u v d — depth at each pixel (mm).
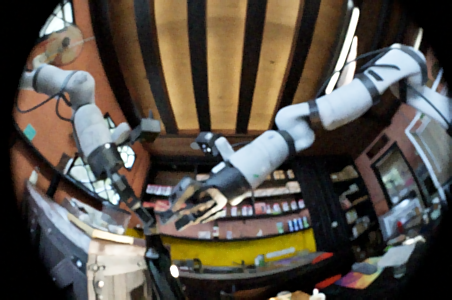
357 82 143
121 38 832
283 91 1354
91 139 137
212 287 885
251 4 649
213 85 1573
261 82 1557
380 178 1838
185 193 165
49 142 316
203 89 1318
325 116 196
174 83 1490
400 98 98
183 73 1399
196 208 187
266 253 1538
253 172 200
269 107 1876
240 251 1564
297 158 2324
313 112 204
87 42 453
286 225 1840
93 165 135
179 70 1359
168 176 2302
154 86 1208
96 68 725
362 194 1935
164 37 998
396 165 2482
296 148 230
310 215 1638
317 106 200
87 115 136
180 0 692
